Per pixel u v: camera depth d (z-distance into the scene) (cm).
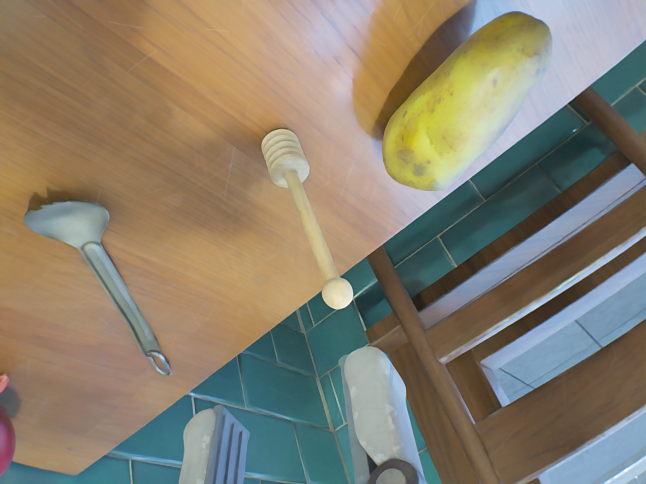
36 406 39.0
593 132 82.1
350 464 85.5
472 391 86.3
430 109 23.5
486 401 84.1
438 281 82.1
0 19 19.9
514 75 21.9
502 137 32.1
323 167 30.0
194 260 32.5
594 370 57.0
